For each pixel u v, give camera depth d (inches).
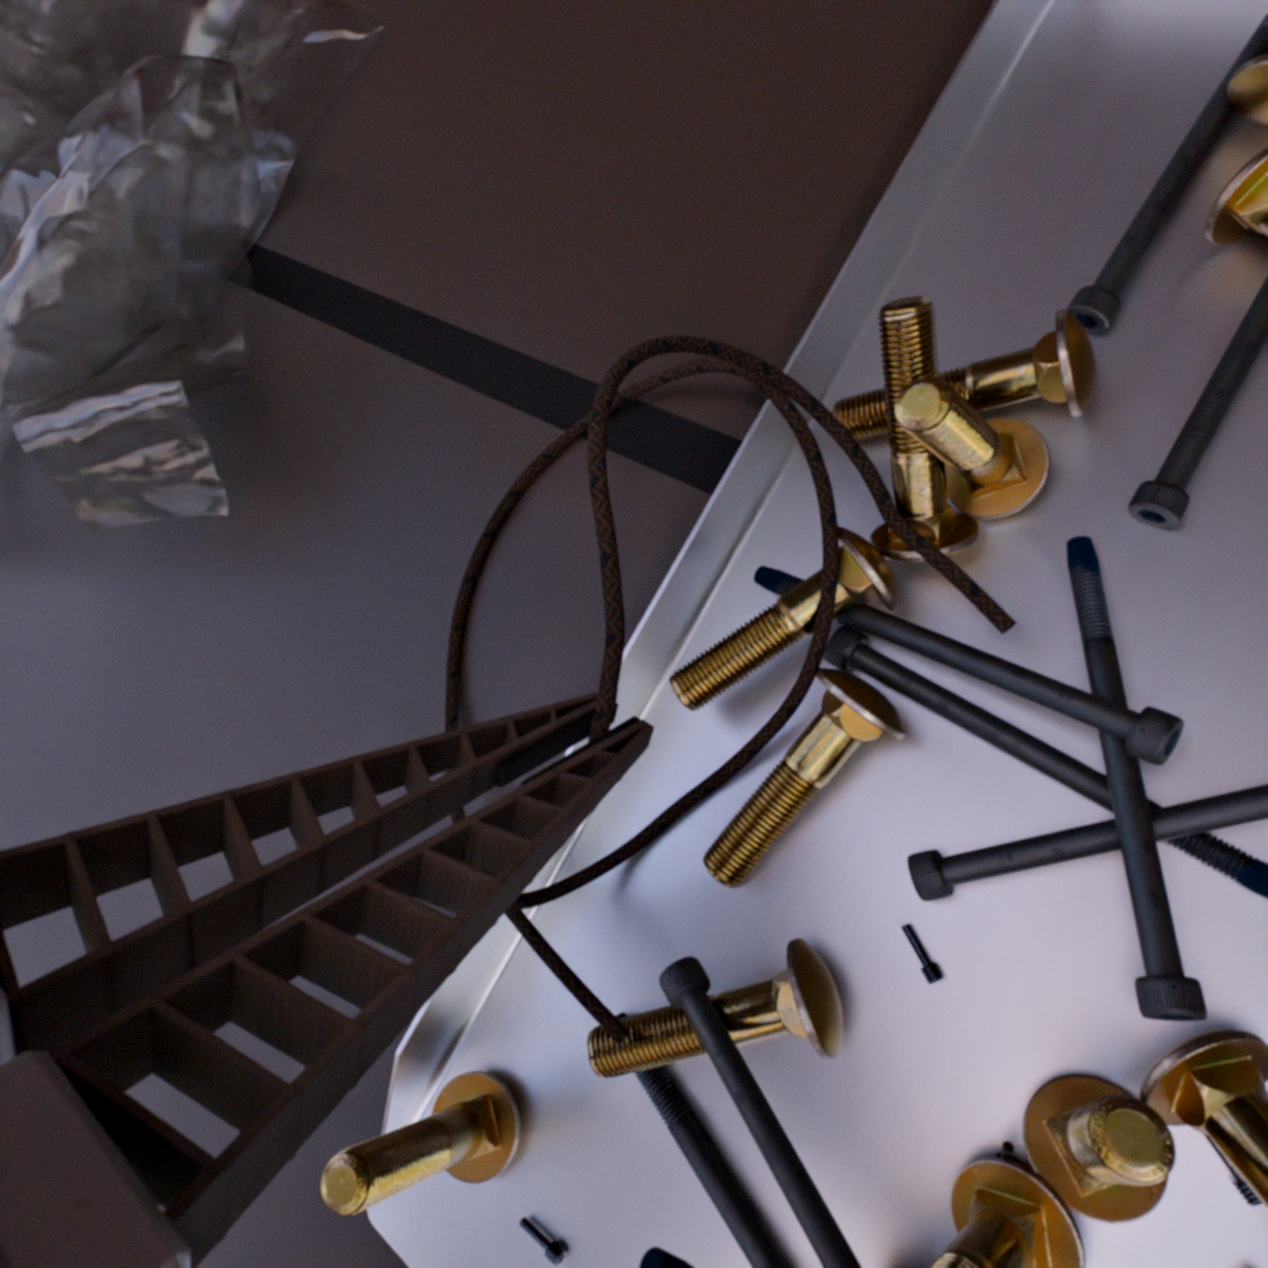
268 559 12.73
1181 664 7.89
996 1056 7.69
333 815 11.14
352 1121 9.97
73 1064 4.21
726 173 11.25
